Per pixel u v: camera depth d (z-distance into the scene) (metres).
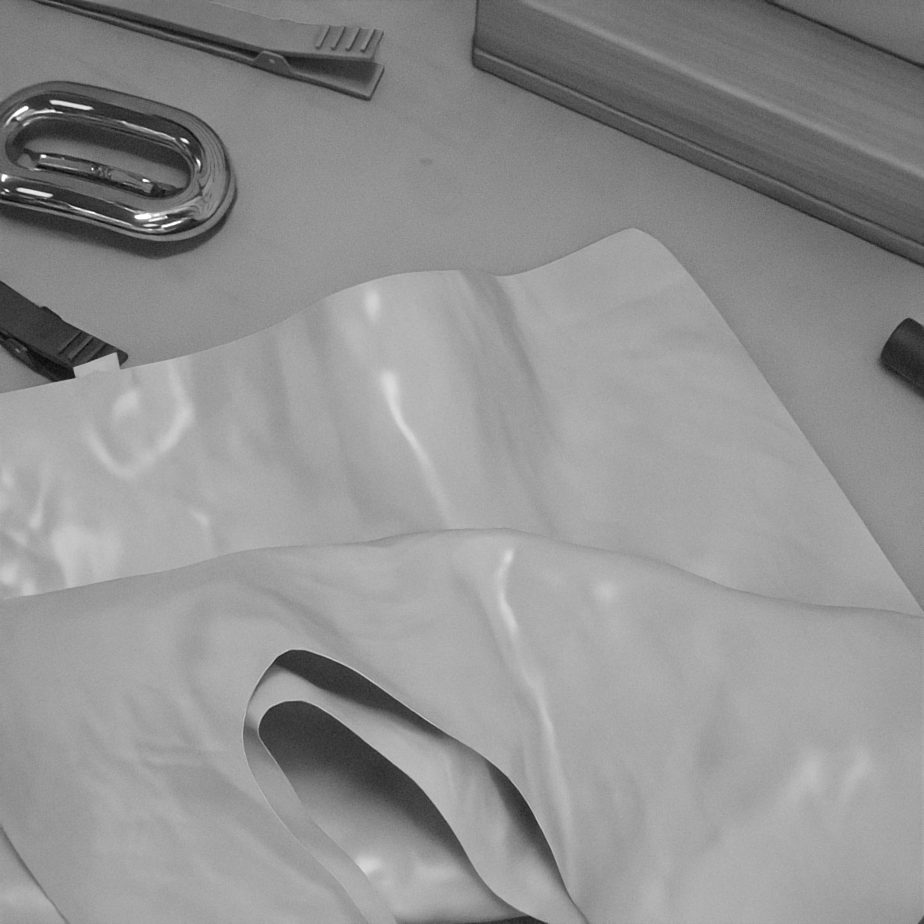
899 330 0.579
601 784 0.500
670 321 0.586
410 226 0.607
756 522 0.548
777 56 0.593
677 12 0.600
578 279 0.596
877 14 0.587
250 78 0.630
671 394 0.568
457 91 0.630
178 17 0.630
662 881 0.480
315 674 0.492
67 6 0.639
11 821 0.490
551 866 0.500
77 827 0.483
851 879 0.478
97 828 0.481
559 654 0.511
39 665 0.489
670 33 0.596
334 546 0.518
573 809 0.500
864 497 0.569
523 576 0.516
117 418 0.555
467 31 0.641
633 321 0.586
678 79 0.594
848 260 0.605
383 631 0.494
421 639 0.491
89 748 0.479
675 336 0.581
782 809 0.478
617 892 0.484
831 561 0.553
